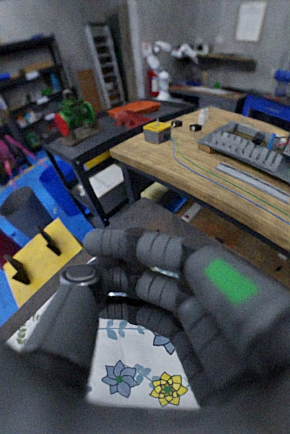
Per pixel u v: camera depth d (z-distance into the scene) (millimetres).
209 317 83
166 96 1678
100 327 236
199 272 82
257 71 1448
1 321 841
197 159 409
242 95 1593
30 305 253
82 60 2166
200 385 70
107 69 2636
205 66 1808
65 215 1460
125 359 204
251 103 1364
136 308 138
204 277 78
